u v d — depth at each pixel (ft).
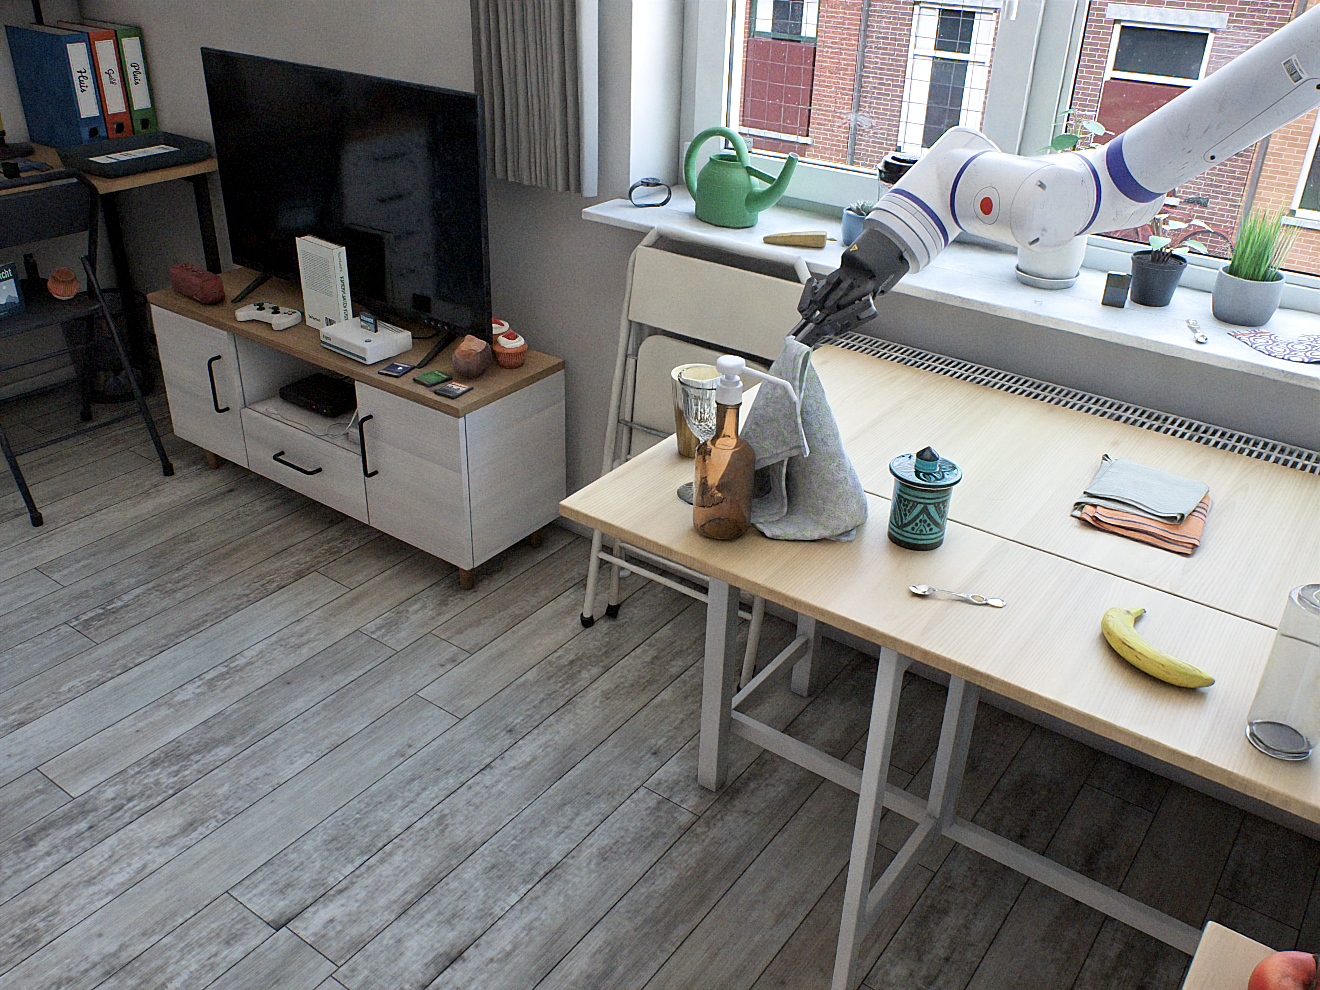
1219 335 5.923
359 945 5.928
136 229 11.929
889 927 6.105
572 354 8.882
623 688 7.810
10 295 9.500
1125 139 4.328
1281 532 5.016
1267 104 3.811
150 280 12.138
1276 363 5.602
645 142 7.951
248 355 9.376
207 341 9.373
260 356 9.475
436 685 7.793
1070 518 5.082
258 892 6.214
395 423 8.288
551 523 9.717
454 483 8.140
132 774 6.981
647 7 7.533
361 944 5.934
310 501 9.952
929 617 4.393
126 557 9.104
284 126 8.786
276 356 9.607
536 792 6.925
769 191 7.223
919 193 4.605
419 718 7.492
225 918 6.058
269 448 9.417
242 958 5.845
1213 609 4.480
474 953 5.902
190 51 10.297
